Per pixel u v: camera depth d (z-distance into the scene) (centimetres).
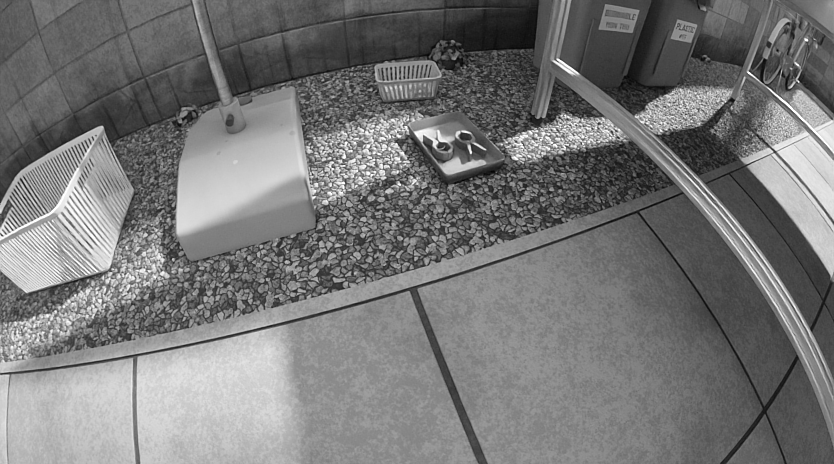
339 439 45.3
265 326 57.4
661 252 67.8
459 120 97.8
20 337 45.4
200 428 43.7
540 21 113.4
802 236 69.6
